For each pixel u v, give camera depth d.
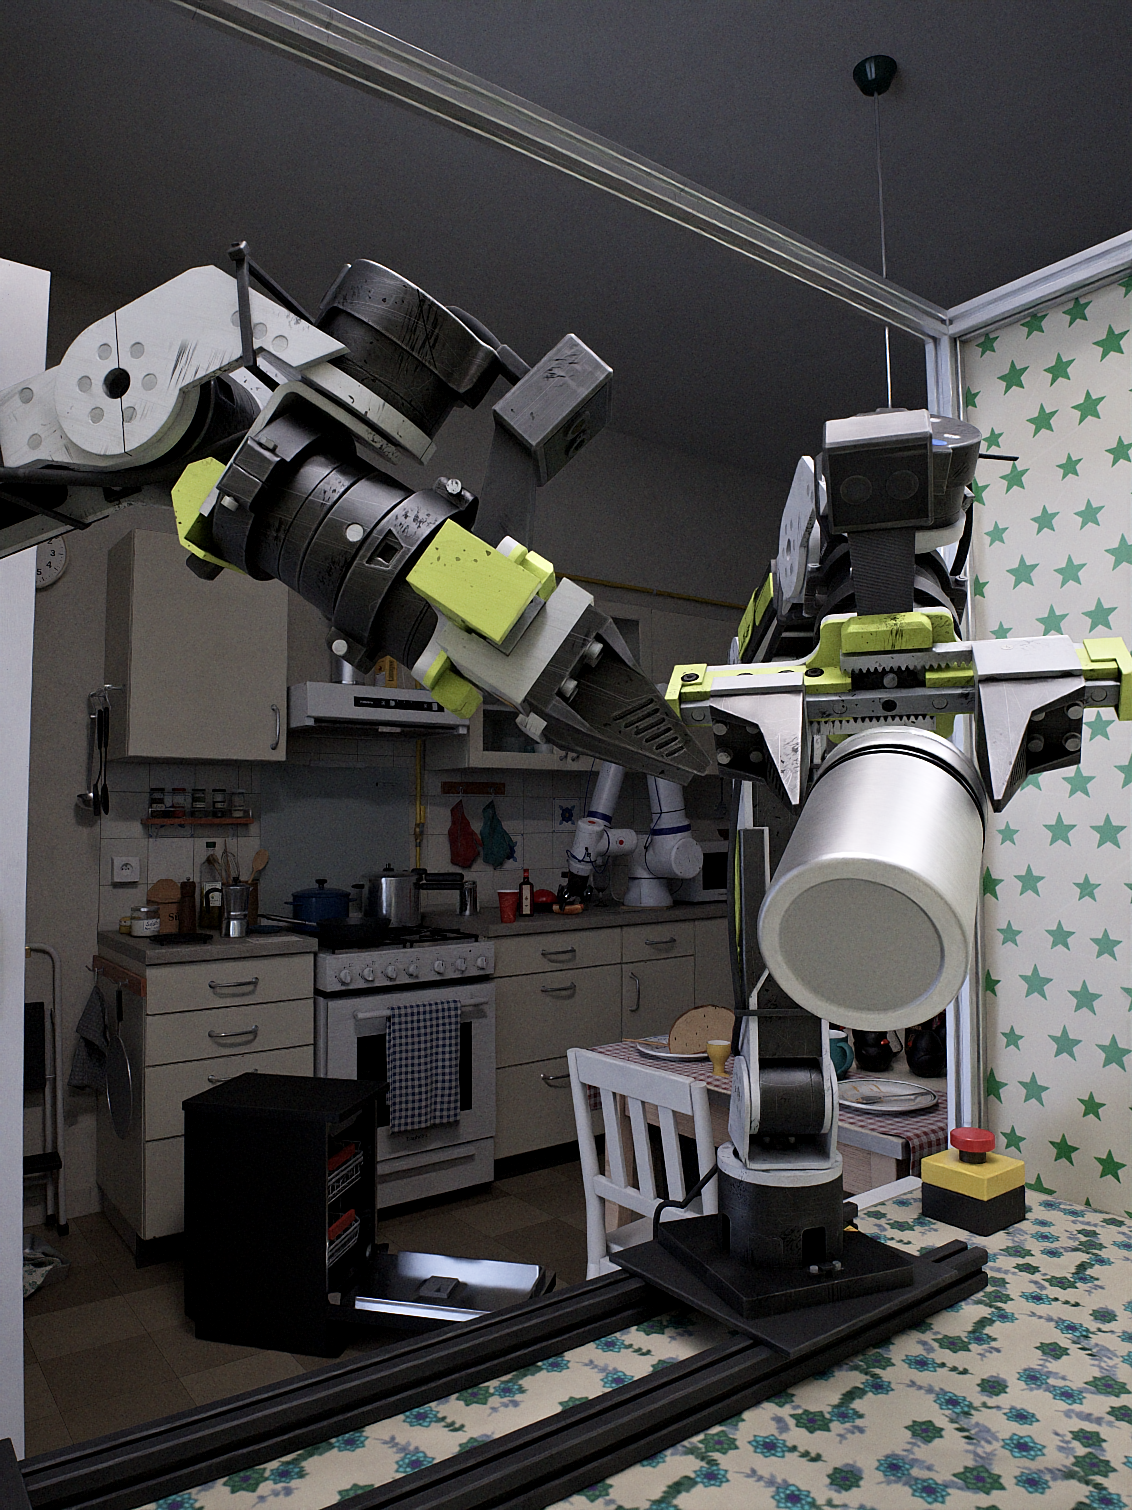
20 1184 1.701
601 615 0.310
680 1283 0.732
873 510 0.415
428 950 3.241
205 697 3.162
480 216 2.983
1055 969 0.993
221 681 3.195
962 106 2.489
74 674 3.247
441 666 0.352
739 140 2.636
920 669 0.427
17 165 2.690
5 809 1.722
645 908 4.010
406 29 2.243
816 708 0.428
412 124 2.569
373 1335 2.432
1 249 3.100
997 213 2.949
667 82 2.420
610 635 0.313
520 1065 3.506
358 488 0.360
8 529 0.445
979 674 0.387
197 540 0.380
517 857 4.235
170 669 3.101
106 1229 3.054
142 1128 2.769
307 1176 2.356
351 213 2.959
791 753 0.384
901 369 4.024
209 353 0.359
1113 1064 0.942
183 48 2.284
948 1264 0.769
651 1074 1.712
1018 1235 0.891
